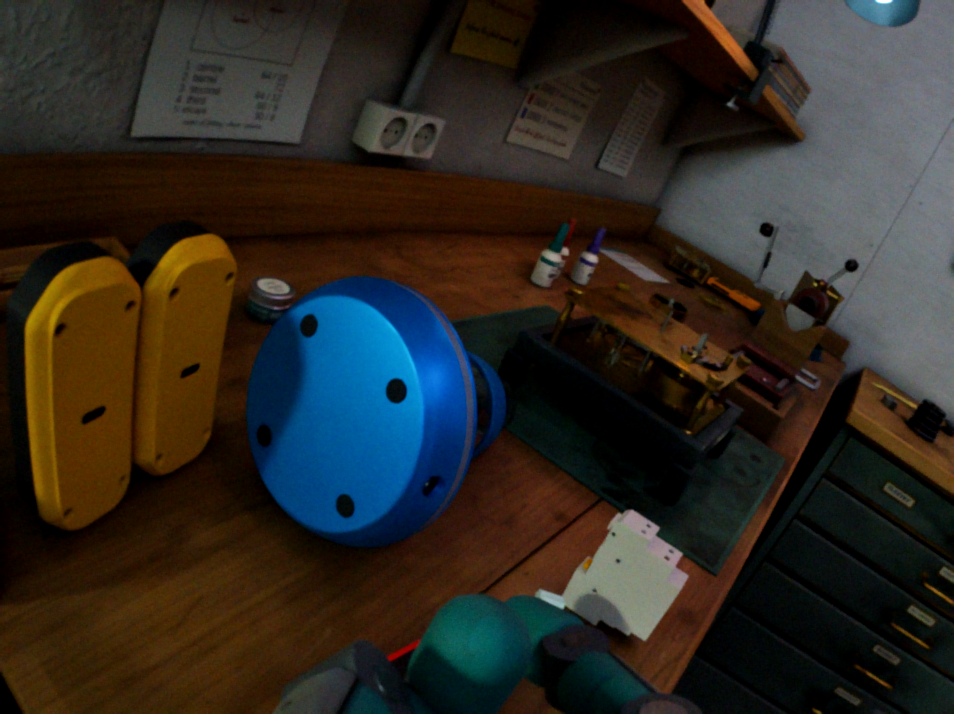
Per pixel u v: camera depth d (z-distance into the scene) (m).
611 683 0.130
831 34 1.352
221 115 0.460
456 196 0.858
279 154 0.561
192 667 0.213
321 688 0.079
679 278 1.382
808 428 0.930
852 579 1.195
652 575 0.357
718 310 1.303
